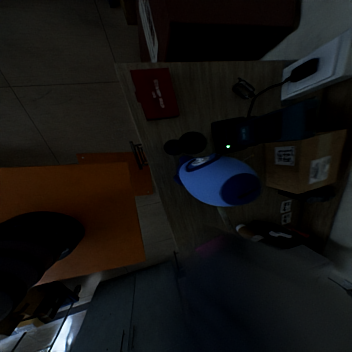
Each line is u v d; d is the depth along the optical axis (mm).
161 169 323
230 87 296
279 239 507
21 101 846
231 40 396
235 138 294
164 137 298
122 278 1503
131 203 360
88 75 883
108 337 1023
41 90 851
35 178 284
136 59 916
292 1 355
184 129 303
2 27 726
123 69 239
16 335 1493
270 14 353
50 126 926
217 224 437
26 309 1005
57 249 272
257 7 340
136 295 1298
